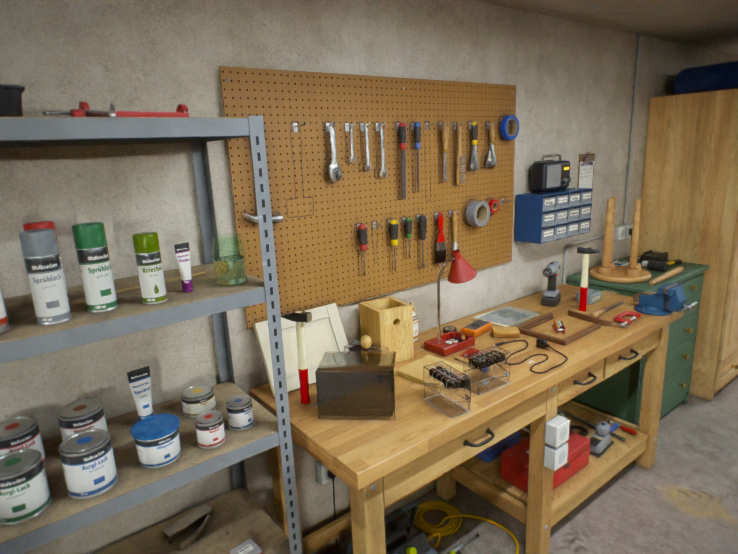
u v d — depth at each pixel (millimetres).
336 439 1465
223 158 1632
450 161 2231
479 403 1632
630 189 3327
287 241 1798
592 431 2667
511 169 2499
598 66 2859
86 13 1341
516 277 2715
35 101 1306
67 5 1313
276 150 1714
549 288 2597
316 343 1870
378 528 1446
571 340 2088
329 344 1898
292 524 1494
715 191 3079
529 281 2795
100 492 1177
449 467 1603
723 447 2811
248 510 1720
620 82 3031
